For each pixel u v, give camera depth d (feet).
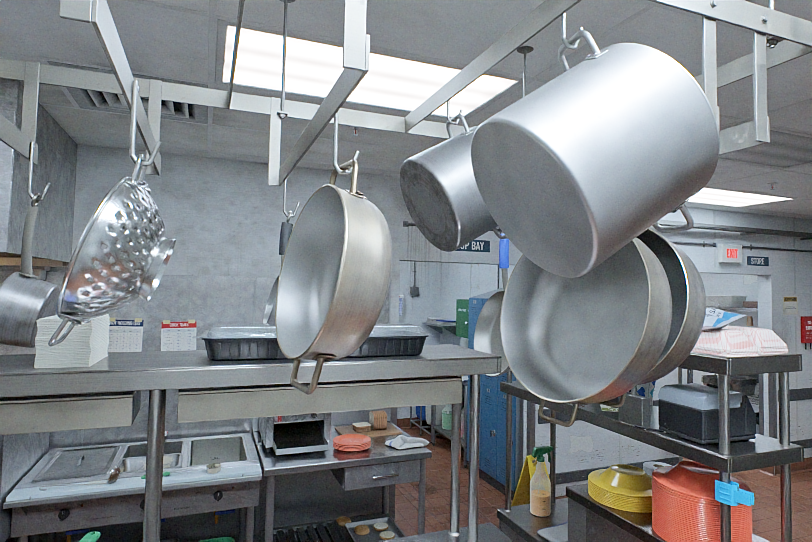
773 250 18.290
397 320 13.033
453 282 22.648
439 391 4.111
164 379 3.293
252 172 11.886
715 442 4.716
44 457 9.609
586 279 4.478
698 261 16.933
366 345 3.939
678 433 4.919
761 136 3.235
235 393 3.553
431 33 5.739
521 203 3.049
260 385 3.699
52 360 3.210
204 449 10.937
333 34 5.806
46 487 8.222
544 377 4.425
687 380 24.457
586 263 2.814
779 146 9.858
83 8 1.905
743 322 22.462
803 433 18.485
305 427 10.718
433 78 6.982
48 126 8.685
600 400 3.778
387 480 9.996
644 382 4.012
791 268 18.603
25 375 3.028
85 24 5.690
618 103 2.634
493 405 16.271
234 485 9.333
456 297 22.325
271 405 3.637
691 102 2.689
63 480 8.516
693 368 4.721
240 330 11.638
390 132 9.427
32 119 4.274
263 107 4.980
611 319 4.156
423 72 6.794
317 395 3.757
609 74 2.751
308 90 7.497
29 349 10.184
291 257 3.235
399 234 13.146
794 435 18.305
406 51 6.188
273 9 5.306
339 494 12.306
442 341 23.468
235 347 3.638
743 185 13.407
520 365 4.440
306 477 12.041
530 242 3.229
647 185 2.648
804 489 16.622
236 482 8.949
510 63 6.459
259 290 11.823
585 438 14.999
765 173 12.013
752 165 11.295
